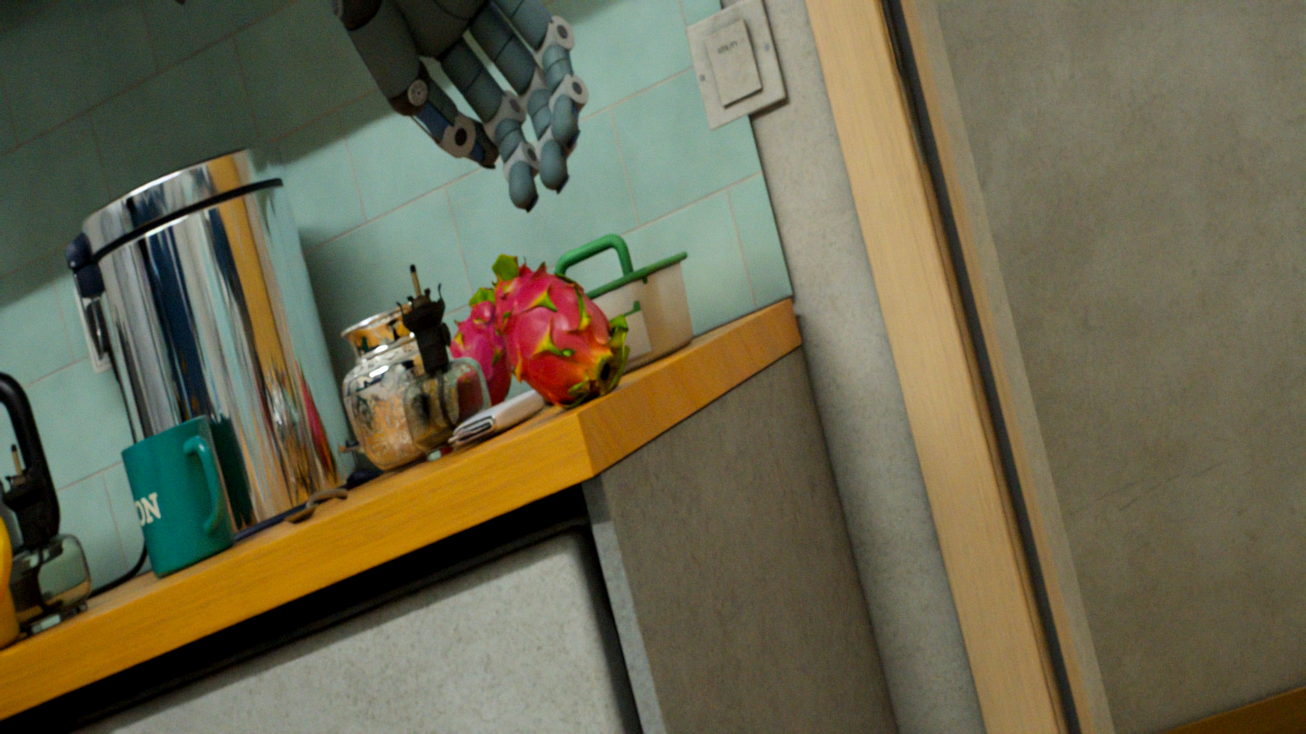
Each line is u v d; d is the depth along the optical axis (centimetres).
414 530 154.2
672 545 161.4
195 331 200.5
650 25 210.0
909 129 203.3
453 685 157.3
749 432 185.7
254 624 193.0
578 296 159.9
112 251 202.6
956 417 203.5
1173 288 365.7
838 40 203.5
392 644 158.6
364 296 223.4
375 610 159.8
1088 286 370.4
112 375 234.5
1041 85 369.5
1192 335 365.4
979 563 204.2
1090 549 374.9
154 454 184.0
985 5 371.3
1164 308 366.5
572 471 149.7
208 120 227.3
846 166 204.6
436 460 180.9
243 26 224.8
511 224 217.1
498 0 168.9
